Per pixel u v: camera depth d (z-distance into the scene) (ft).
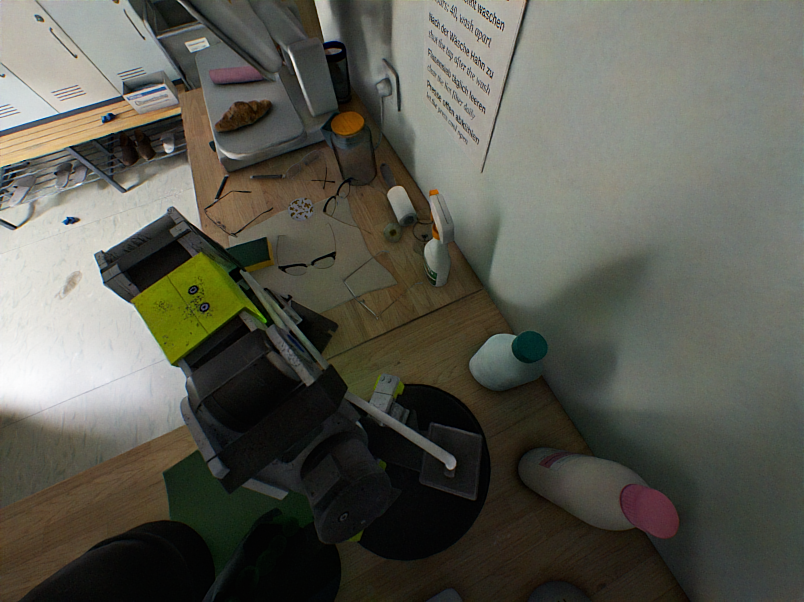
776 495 0.854
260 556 1.263
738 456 0.913
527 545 1.527
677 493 1.220
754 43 0.557
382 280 2.260
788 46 0.523
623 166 0.881
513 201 1.456
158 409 4.796
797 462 0.771
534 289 1.600
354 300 2.203
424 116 1.997
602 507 1.019
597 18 0.785
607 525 1.041
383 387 1.141
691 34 0.631
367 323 2.116
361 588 1.488
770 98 0.566
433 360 1.974
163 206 6.801
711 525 1.122
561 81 0.956
